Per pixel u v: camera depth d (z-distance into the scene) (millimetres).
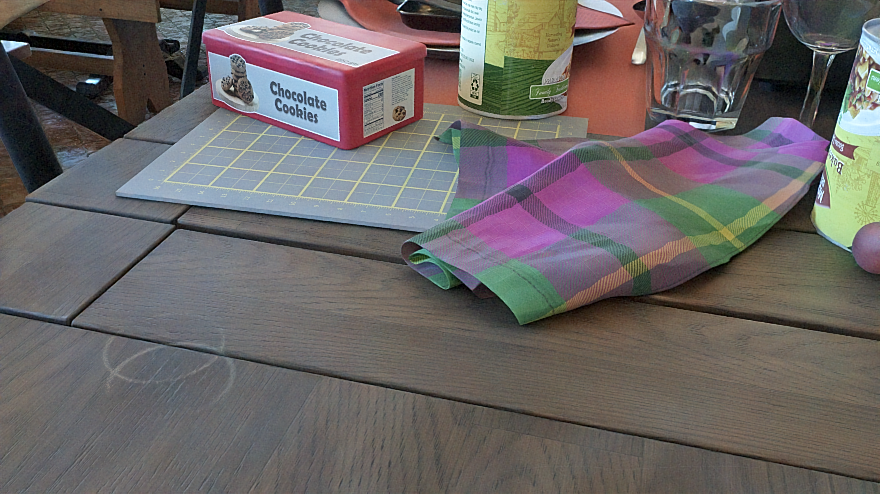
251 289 365
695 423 297
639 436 294
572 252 363
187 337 333
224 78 533
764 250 408
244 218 422
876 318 358
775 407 305
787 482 272
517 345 334
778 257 402
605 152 436
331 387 308
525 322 342
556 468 275
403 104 518
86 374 310
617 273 355
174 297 358
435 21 685
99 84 2765
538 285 346
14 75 527
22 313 346
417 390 310
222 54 525
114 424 287
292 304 356
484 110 545
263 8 890
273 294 362
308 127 502
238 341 332
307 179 456
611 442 286
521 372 319
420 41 609
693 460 280
